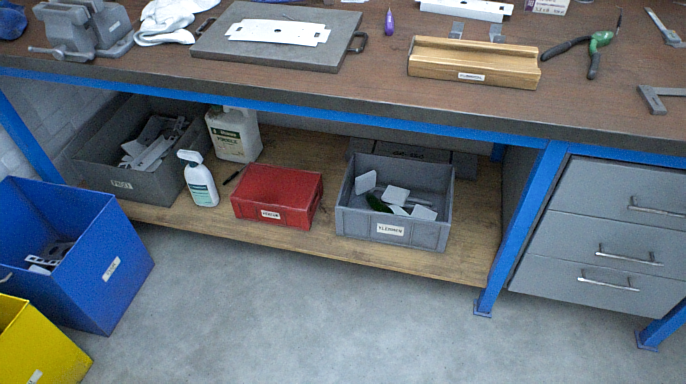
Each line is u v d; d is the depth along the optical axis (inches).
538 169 42.03
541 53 44.56
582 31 47.55
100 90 77.74
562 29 47.93
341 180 72.38
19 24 49.49
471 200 68.84
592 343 59.96
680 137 35.30
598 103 38.61
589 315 62.79
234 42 45.26
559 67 42.71
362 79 41.88
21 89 62.90
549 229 47.63
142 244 65.89
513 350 59.51
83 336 62.01
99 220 56.12
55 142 70.03
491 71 39.63
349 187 67.40
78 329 62.30
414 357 59.12
